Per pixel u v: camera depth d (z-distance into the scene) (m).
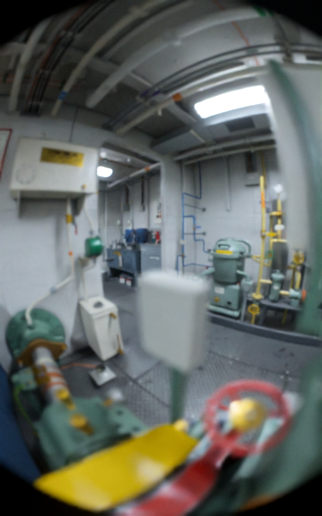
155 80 0.706
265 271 1.811
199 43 0.326
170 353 0.314
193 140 1.390
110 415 0.395
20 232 0.782
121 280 3.089
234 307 1.602
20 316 0.754
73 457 0.143
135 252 2.723
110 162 2.241
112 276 3.624
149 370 1.021
